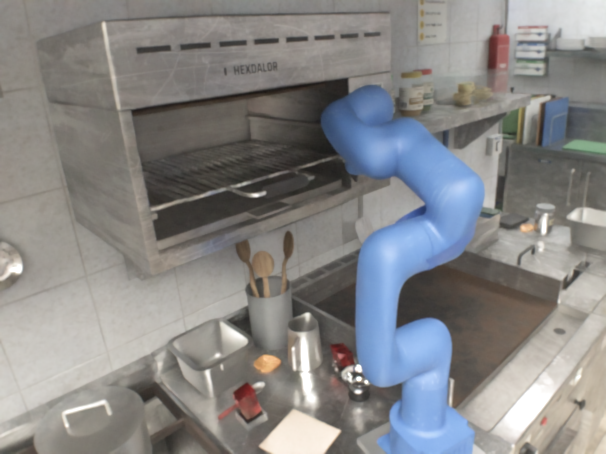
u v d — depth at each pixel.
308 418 1.008
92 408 0.885
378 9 1.438
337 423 0.991
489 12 1.867
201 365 1.201
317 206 0.915
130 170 0.651
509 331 1.248
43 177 0.920
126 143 0.638
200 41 0.675
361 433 0.961
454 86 1.792
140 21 0.612
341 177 0.985
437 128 1.377
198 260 1.209
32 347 0.977
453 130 1.880
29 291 0.949
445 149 0.675
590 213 1.751
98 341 1.077
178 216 0.869
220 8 1.089
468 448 0.834
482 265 1.516
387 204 1.700
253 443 0.956
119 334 1.109
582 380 1.291
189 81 0.678
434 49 1.674
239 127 1.164
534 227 1.841
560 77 3.628
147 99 0.643
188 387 1.129
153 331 1.170
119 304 1.091
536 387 1.042
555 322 1.315
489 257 1.497
